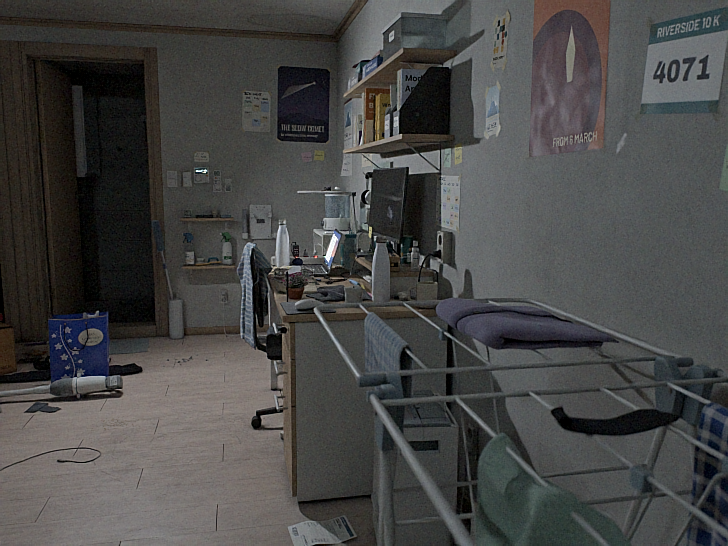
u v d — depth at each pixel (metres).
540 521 0.590
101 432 2.994
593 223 1.436
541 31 1.650
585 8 1.444
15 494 2.399
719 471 0.843
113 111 6.050
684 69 1.134
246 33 4.644
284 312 2.245
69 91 5.242
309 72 4.793
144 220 6.259
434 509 1.865
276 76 4.748
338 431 2.311
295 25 4.469
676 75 1.155
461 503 2.232
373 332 1.336
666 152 1.188
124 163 6.141
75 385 3.415
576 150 1.496
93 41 4.452
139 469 2.613
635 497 0.994
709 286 1.089
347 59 4.386
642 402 1.278
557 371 1.614
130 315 5.639
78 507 2.307
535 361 1.732
